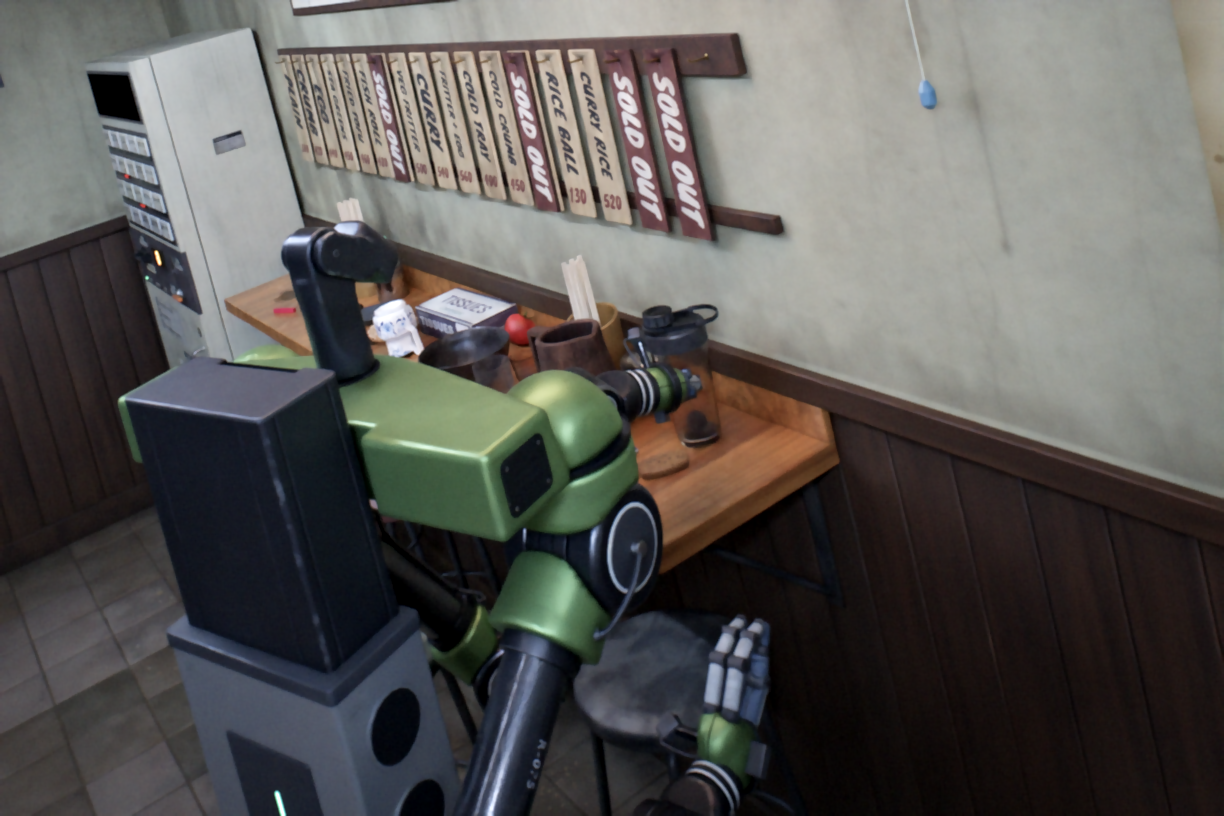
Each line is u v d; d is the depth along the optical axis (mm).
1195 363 1201
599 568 1083
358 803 1041
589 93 1981
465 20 2346
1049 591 1441
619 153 1999
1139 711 1372
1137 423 1276
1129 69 1180
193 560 1156
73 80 4150
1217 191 1131
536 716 1038
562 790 2417
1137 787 1403
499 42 2219
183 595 1183
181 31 4172
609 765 2450
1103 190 1239
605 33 1943
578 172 2069
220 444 1079
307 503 1057
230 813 1191
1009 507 1461
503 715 1039
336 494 1083
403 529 3452
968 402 1475
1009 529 1470
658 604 2286
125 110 3436
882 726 1789
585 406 1111
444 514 1033
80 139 4152
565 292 2284
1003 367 1413
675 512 1623
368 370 1237
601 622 1082
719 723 1275
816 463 1687
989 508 1490
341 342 1225
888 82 1452
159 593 3587
